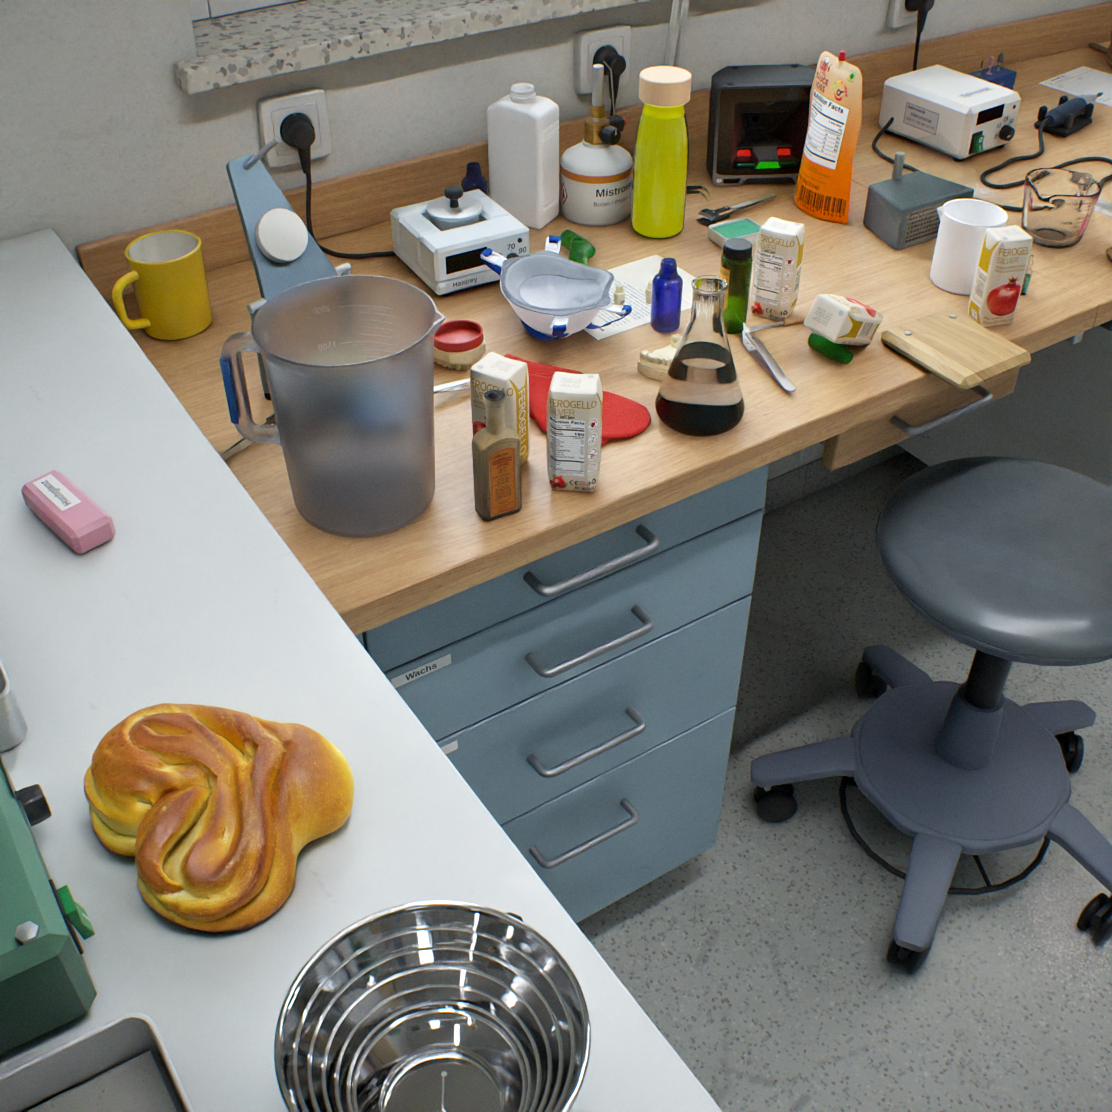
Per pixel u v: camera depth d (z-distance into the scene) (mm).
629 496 1111
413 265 1424
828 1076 1503
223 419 1213
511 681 1218
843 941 1654
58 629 836
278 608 851
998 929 1661
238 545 904
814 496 2421
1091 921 1621
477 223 1402
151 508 940
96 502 946
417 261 1408
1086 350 1920
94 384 1080
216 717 715
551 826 1405
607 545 1184
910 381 1256
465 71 1516
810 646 2098
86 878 678
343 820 693
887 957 1601
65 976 582
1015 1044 1528
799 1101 1479
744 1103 1479
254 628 835
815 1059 1522
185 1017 613
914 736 1716
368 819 710
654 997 1594
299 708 778
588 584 1205
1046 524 1458
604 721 1346
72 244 1366
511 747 1278
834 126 1485
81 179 1331
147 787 670
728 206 1584
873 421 1315
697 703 1431
